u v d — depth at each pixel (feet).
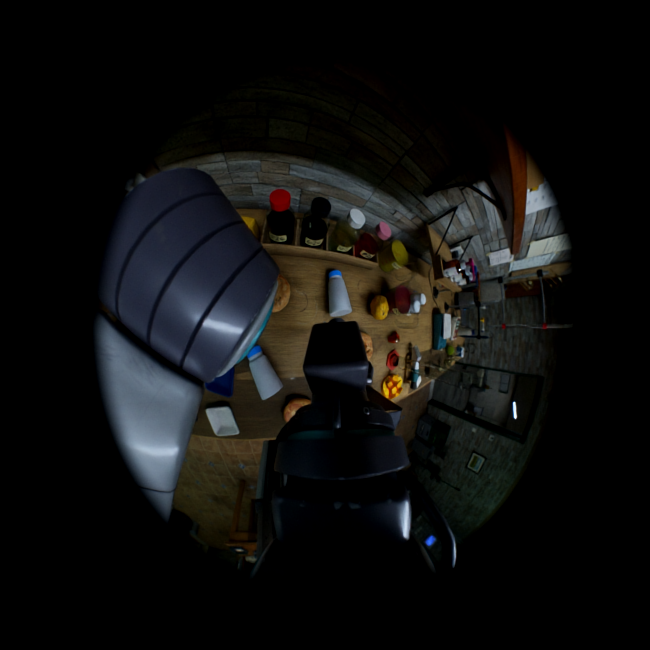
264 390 0.734
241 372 0.836
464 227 0.902
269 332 0.942
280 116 0.237
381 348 1.389
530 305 1.718
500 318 3.204
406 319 1.579
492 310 3.608
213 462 2.230
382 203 0.953
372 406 0.170
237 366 0.825
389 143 0.409
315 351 0.194
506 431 2.037
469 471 2.912
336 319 0.463
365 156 0.528
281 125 0.291
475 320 4.545
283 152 0.469
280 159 0.511
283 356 0.983
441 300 2.114
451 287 1.186
